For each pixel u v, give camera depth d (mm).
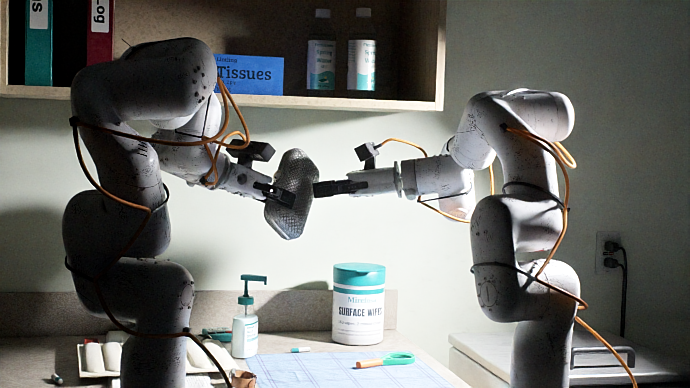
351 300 2094
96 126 1215
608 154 2417
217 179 1626
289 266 2241
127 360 1323
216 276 2201
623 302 2349
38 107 2080
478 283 1442
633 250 2454
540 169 1473
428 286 2328
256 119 2196
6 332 2079
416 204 2304
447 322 2347
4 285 2091
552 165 1488
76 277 1333
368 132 2262
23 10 2044
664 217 2469
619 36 2400
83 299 1346
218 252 2198
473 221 1458
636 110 2427
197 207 2179
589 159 2405
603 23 2387
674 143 2460
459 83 2308
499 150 1506
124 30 2102
